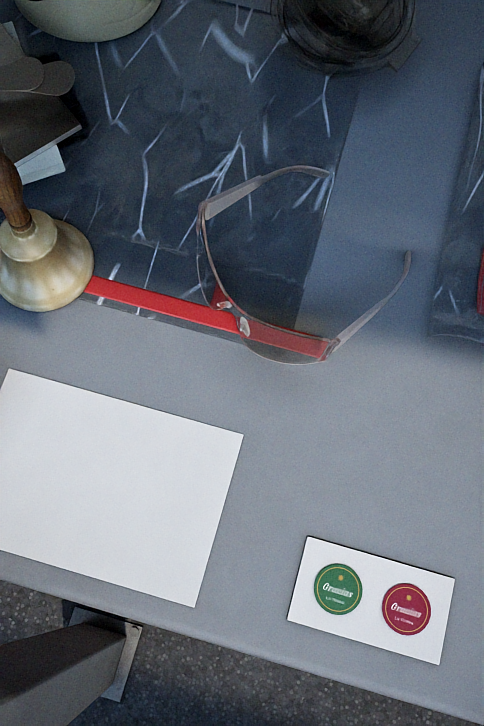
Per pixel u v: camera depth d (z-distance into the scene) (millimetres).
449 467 543
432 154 623
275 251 592
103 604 509
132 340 567
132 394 554
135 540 520
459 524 530
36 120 583
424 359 568
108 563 515
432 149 625
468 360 568
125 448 540
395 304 581
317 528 527
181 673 1187
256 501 532
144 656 1194
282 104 635
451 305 582
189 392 555
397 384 561
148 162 614
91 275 579
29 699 599
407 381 562
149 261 587
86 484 531
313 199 608
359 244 596
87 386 555
